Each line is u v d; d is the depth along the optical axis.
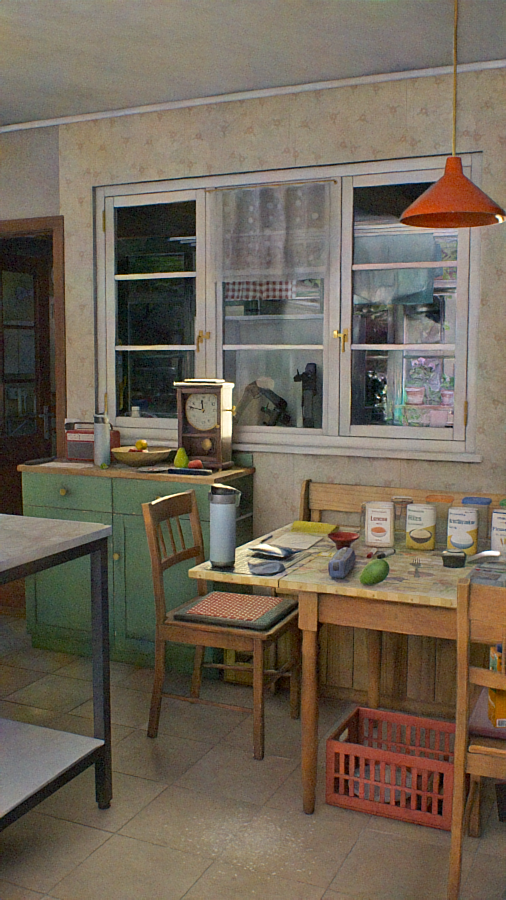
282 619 3.145
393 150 3.652
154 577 3.135
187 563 3.767
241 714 3.425
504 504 2.979
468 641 2.060
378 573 2.457
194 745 3.144
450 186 2.591
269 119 3.865
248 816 2.648
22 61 3.466
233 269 3.960
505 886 2.282
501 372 3.556
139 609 3.890
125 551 3.893
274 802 2.735
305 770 2.639
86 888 2.272
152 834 2.542
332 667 3.540
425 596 2.385
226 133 3.955
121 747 3.123
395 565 2.743
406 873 2.346
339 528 3.328
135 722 3.342
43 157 4.374
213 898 2.234
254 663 2.997
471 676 2.082
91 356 4.362
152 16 3.011
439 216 2.817
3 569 2.174
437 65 3.507
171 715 3.411
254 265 3.951
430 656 3.368
